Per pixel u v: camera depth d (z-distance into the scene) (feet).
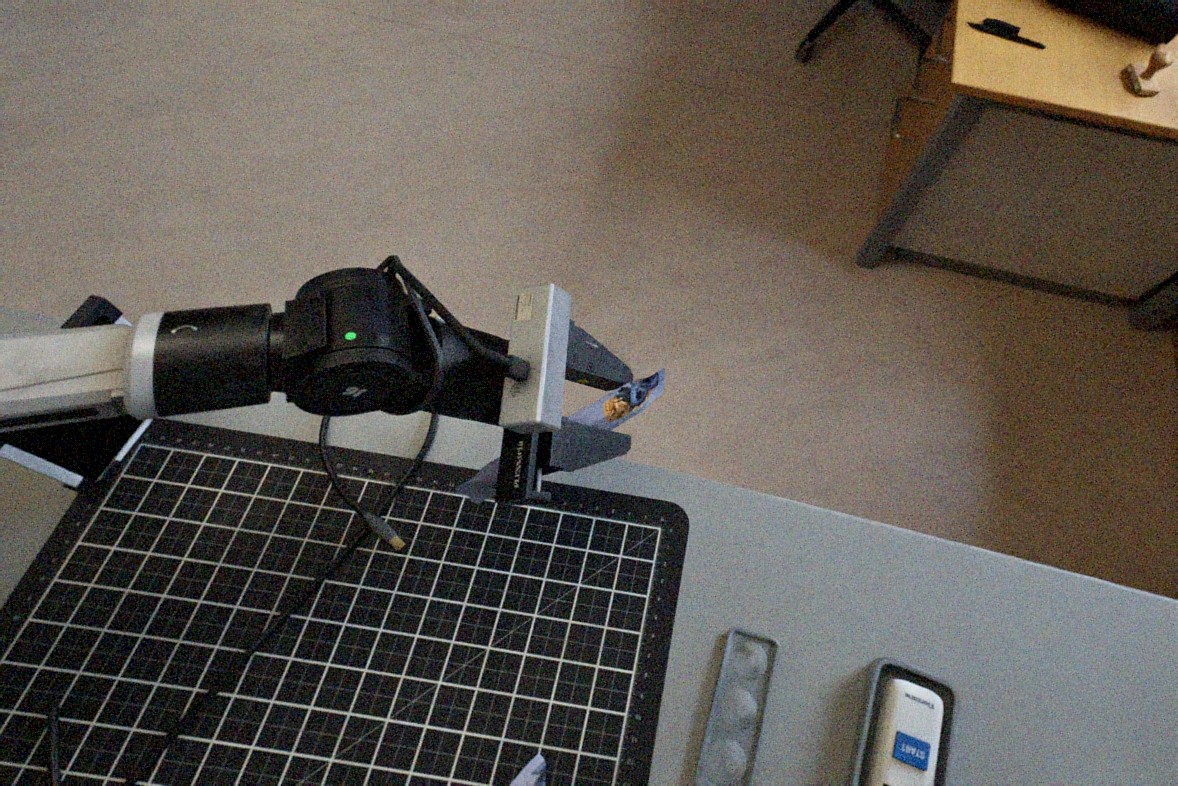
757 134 6.681
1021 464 5.091
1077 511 4.935
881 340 5.568
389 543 1.993
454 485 2.113
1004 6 4.357
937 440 5.148
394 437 2.188
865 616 2.000
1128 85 4.034
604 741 1.800
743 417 5.149
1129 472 5.113
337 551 1.996
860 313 5.690
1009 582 2.074
